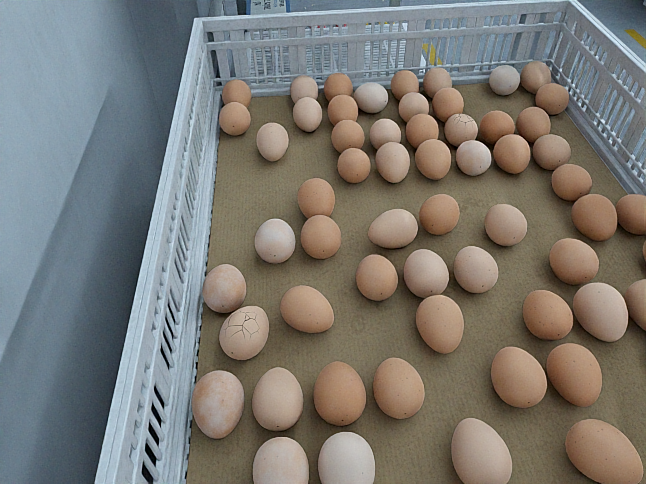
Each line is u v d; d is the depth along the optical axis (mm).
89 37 734
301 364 486
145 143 975
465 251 533
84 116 696
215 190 665
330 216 627
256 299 541
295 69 812
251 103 811
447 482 409
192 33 715
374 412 451
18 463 482
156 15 1132
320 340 504
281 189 664
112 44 830
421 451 427
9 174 503
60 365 578
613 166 675
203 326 518
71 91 660
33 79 564
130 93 905
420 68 825
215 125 757
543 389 428
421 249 540
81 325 639
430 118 695
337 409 416
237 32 763
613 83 676
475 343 498
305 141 736
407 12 760
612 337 474
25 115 541
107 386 707
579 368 433
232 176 685
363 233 605
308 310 482
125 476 323
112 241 766
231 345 462
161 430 406
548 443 429
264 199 651
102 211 735
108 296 735
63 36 648
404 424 443
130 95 905
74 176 650
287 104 807
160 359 417
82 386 630
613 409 448
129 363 353
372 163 698
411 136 696
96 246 704
